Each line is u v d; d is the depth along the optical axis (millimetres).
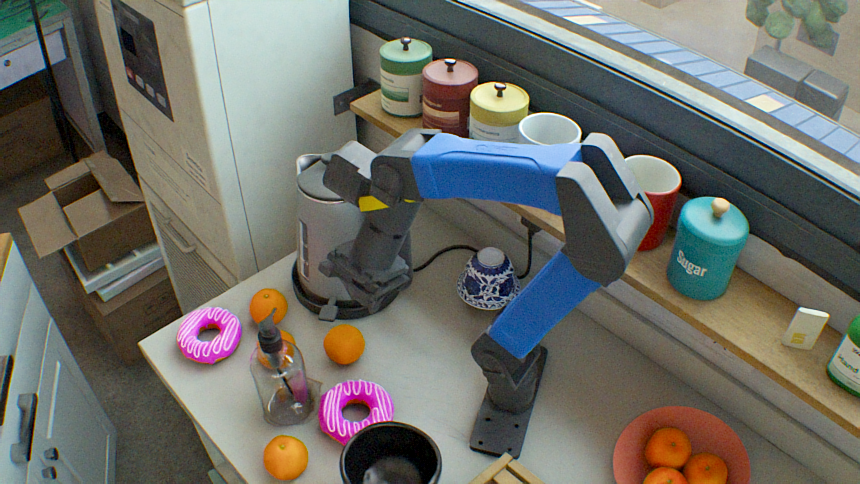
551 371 1030
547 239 1105
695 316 789
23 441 1174
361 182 859
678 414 909
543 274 785
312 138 1259
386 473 887
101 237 1904
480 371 1032
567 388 1006
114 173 2039
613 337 1078
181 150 1228
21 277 1385
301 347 1063
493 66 1027
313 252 1051
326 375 1024
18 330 1322
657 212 825
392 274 909
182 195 1350
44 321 1486
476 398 995
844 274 730
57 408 1458
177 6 959
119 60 1302
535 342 853
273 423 958
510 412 964
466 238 1248
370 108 1118
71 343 2120
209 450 1291
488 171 736
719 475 820
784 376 717
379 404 944
